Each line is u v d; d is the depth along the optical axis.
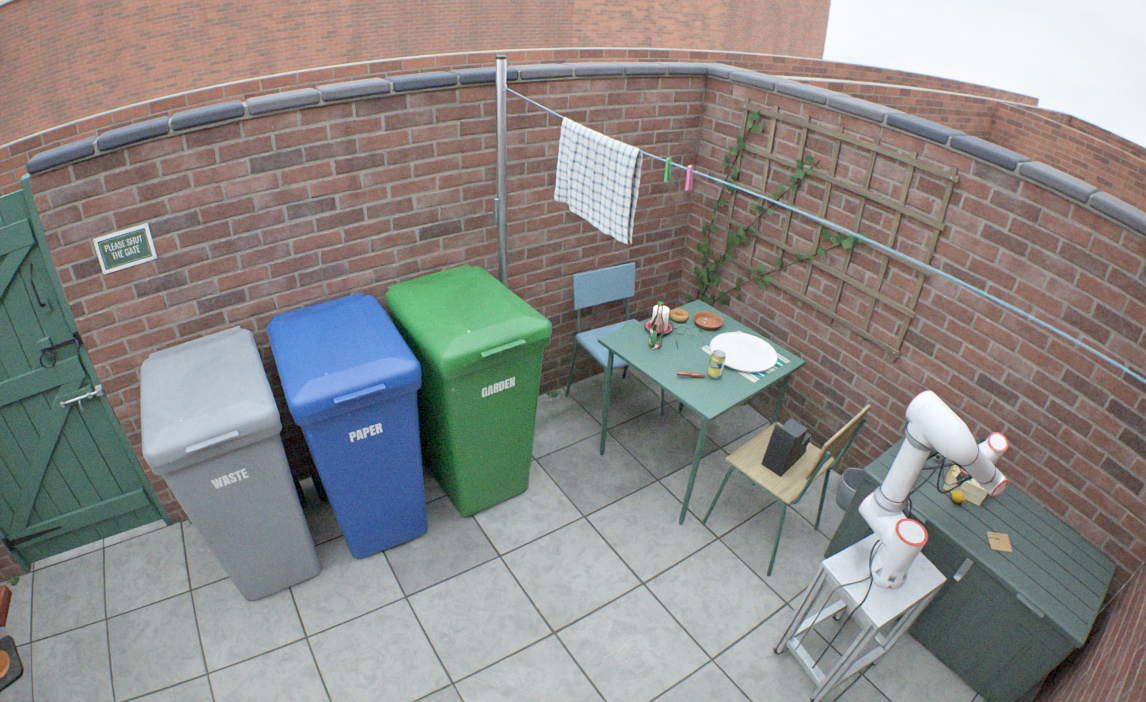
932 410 1.512
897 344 2.494
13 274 1.601
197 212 1.963
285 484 1.973
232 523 1.917
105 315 1.910
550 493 2.876
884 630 2.200
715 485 2.947
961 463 1.451
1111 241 1.537
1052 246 1.753
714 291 3.489
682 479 2.980
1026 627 1.649
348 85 2.050
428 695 1.975
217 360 1.947
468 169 2.539
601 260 3.255
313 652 2.070
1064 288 1.753
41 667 1.717
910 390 2.507
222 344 2.034
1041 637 1.592
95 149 1.608
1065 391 1.837
